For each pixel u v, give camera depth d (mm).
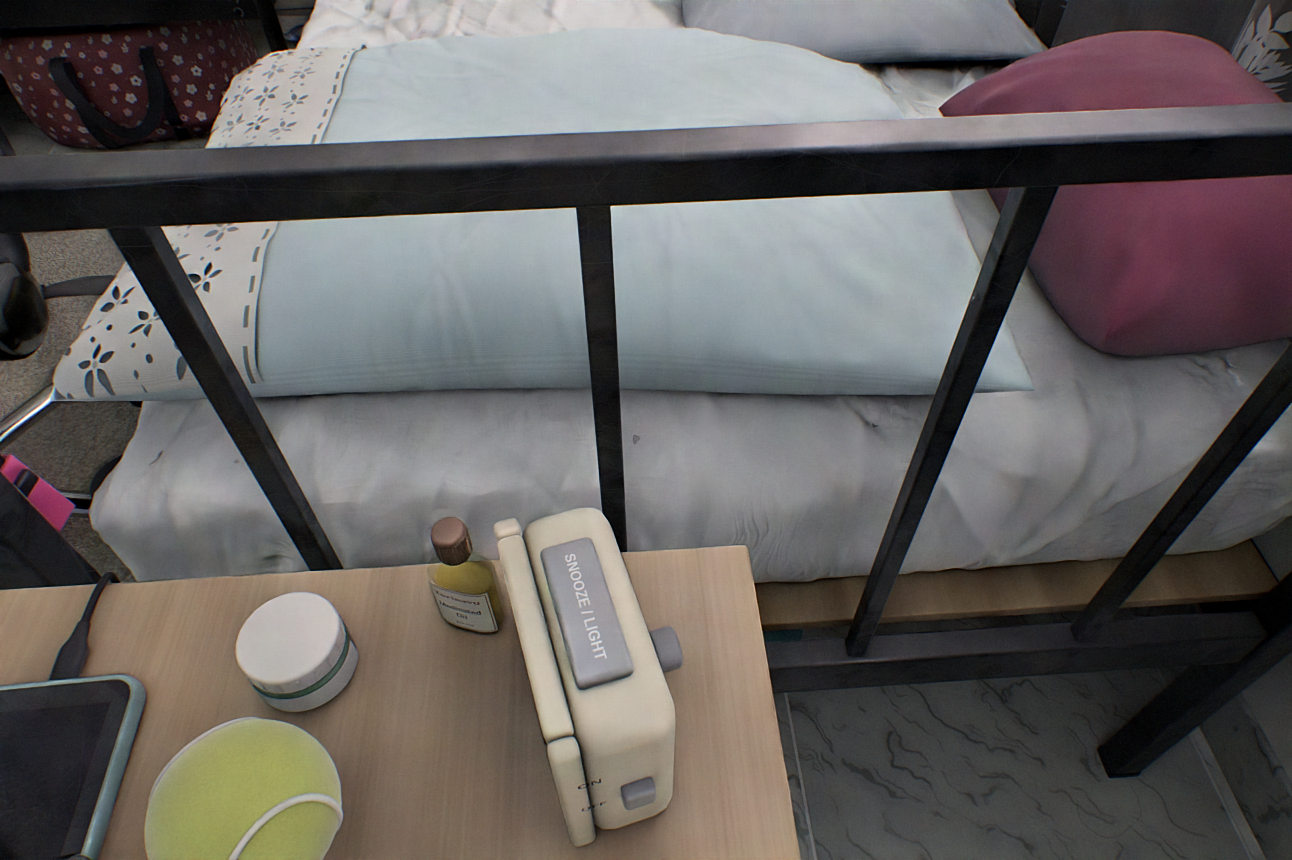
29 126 1832
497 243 538
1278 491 615
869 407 597
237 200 316
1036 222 354
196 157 316
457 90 673
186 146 1773
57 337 1381
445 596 370
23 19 1519
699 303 525
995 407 596
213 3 1520
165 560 586
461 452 573
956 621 1038
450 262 533
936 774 918
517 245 537
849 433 585
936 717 959
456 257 534
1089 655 677
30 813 336
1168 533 551
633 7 1035
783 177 324
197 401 608
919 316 532
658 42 711
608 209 335
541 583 302
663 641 328
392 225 548
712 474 577
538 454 573
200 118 1735
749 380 545
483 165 313
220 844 281
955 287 553
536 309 529
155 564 590
